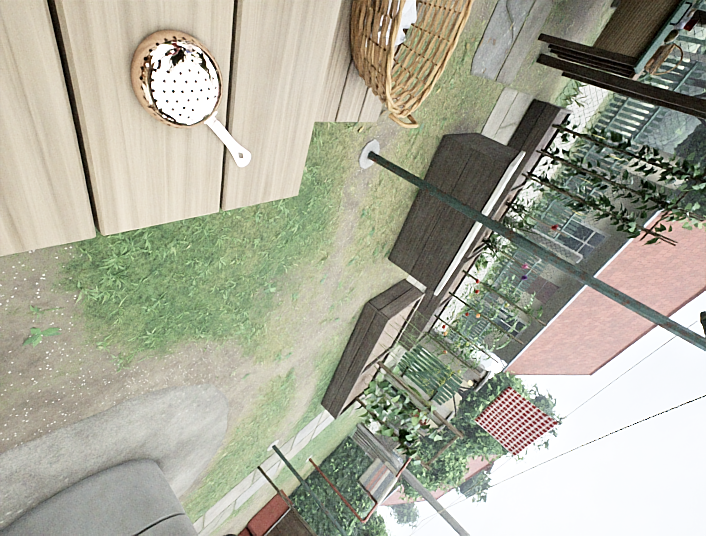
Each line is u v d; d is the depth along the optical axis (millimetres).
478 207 2493
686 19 2650
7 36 214
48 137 255
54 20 232
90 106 262
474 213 1628
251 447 3525
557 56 3346
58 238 300
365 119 1007
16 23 213
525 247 1522
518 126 3772
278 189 471
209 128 343
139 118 291
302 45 366
